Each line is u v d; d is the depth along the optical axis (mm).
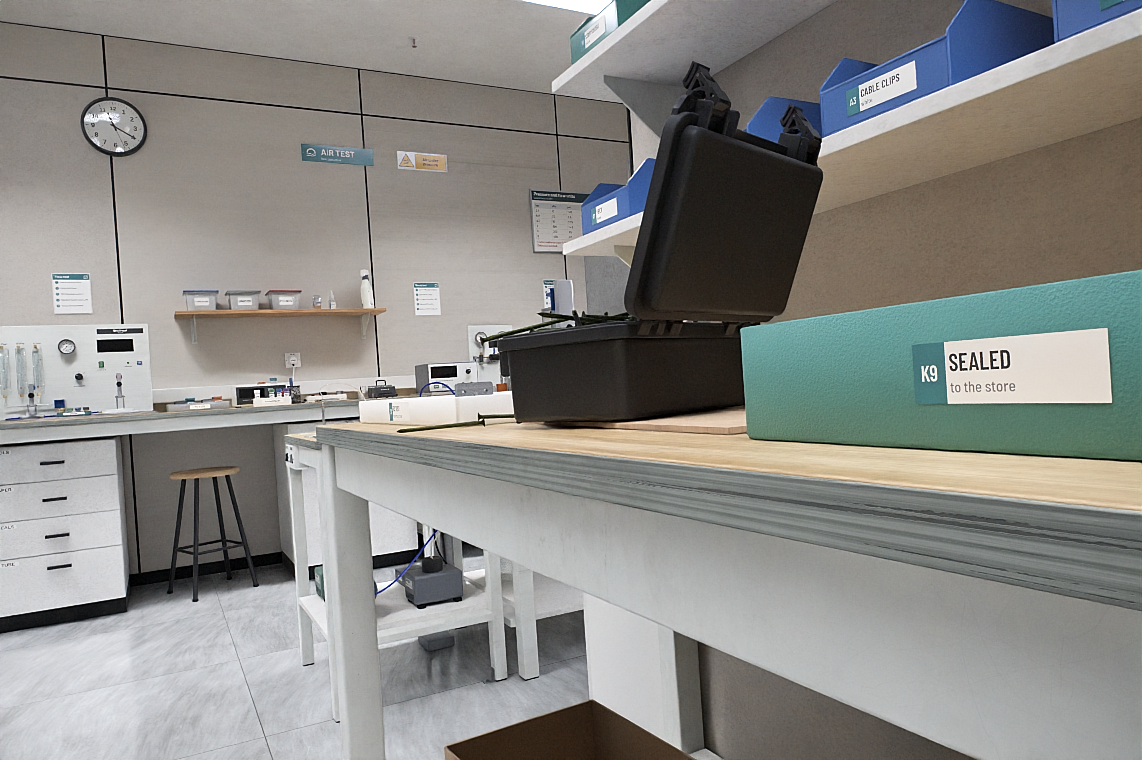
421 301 4848
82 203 4017
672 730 1322
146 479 4122
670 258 536
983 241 843
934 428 309
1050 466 248
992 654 225
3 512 3308
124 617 3473
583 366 592
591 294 1911
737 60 1165
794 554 293
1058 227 773
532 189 5219
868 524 246
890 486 238
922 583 244
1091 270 748
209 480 4264
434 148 4918
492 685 2399
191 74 4272
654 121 1228
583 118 5435
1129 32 522
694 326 620
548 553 482
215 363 4293
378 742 1067
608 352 573
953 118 668
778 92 1097
